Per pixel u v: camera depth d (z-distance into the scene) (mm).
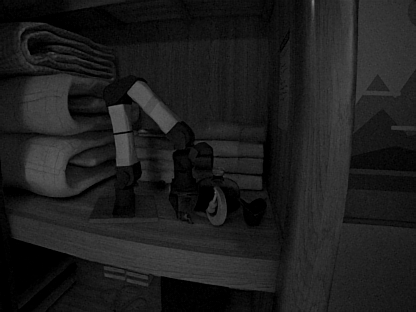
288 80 691
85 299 1324
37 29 868
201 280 594
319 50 400
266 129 1323
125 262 643
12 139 906
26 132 935
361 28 838
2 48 789
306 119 421
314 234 432
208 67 1366
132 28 1451
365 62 848
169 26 1395
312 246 435
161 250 612
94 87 981
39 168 818
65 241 689
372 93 852
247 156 1042
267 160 1225
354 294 942
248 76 1319
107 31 1493
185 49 1387
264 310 825
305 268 442
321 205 424
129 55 1473
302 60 423
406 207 858
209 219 764
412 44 802
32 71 859
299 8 432
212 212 764
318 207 426
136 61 1465
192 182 786
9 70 858
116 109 775
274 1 1008
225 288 1164
